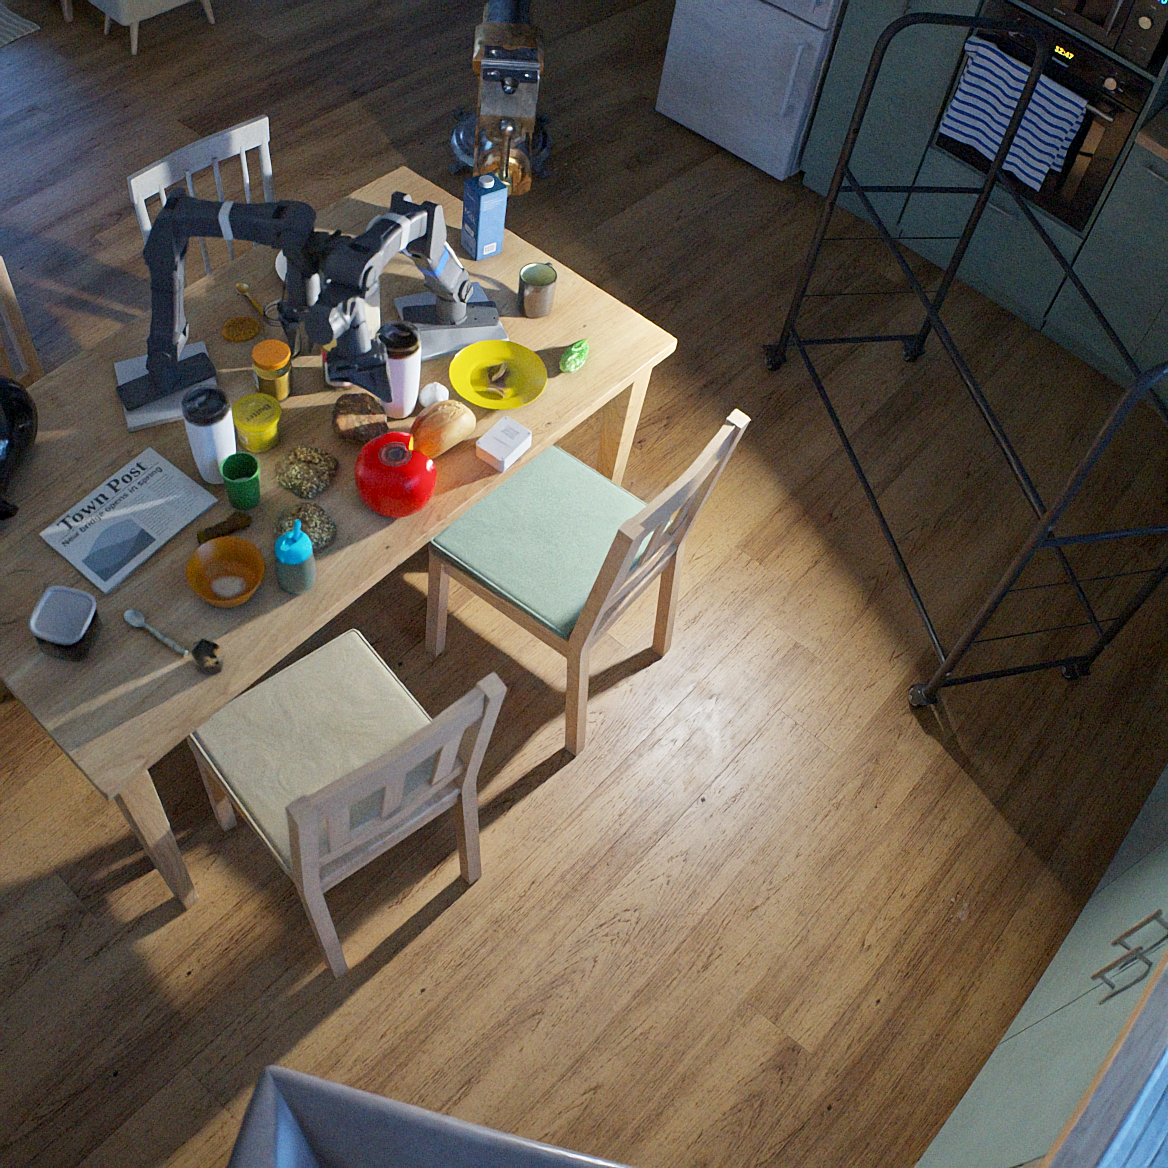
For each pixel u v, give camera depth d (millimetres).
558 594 2489
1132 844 2586
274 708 2258
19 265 3514
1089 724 3007
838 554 3222
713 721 2883
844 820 2772
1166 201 3195
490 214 2512
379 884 2552
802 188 4173
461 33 4544
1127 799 2890
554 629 2444
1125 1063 1582
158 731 1881
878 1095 2406
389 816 2068
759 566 3165
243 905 2483
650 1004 2473
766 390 3544
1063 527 3389
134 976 2359
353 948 2464
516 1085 2342
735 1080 2397
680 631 3019
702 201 4047
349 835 2039
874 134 3768
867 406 3562
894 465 3437
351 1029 2365
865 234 4063
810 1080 2412
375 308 2374
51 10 4468
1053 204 3472
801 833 2741
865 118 3750
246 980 2392
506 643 2938
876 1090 2412
